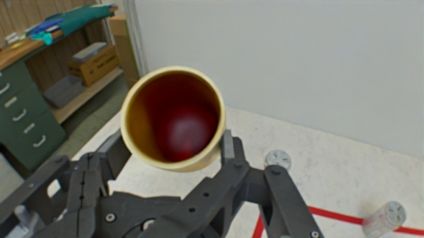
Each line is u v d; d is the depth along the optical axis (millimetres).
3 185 936
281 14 466
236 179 87
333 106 566
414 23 323
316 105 590
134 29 644
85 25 1427
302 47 498
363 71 460
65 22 1219
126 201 73
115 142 117
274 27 495
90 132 1642
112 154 112
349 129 588
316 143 601
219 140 126
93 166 91
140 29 670
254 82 633
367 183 477
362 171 509
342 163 537
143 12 618
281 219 67
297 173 523
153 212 69
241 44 567
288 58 535
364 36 406
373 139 568
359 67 459
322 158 556
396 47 380
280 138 622
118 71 2055
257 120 685
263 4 467
